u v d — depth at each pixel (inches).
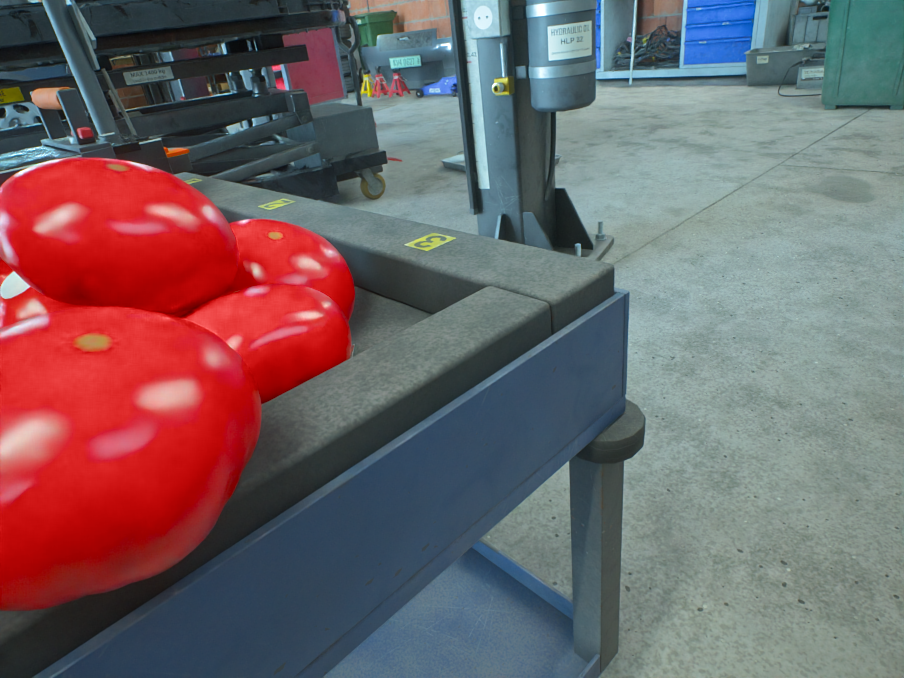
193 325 8.20
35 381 6.26
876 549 31.50
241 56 87.44
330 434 9.44
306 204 22.68
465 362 11.20
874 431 39.48
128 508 6.12
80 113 23.38
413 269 16.01
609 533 17.86
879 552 31.31
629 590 31.06
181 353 7.34
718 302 58.11
